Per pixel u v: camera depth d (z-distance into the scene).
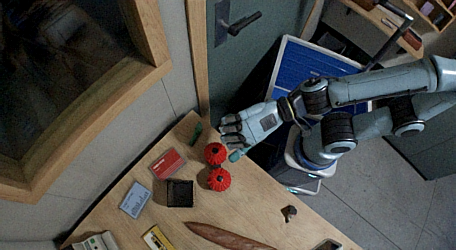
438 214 1.402
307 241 0.597
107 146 0.514
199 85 0.728
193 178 0.647
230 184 0.652
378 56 0.923
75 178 0.457
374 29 1.425
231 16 0.601
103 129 0.460
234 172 0.670
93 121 0.403
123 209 0.560
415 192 1.484
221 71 0.827
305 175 0.899
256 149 1.316
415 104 0.455
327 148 0.660
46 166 0.343
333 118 0.647
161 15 0.384
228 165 0.677
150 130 0.669
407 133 0.493
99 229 0.533
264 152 1.314
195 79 0.686
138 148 0.674
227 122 0.496
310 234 0.607
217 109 1.107
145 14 0.336
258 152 1.310
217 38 0.625
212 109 1.044
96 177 0.548
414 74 0.333
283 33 1.131
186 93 0.714
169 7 0.385
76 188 0.483
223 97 1.058
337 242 0.556
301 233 0.607
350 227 1.326
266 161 1.291
